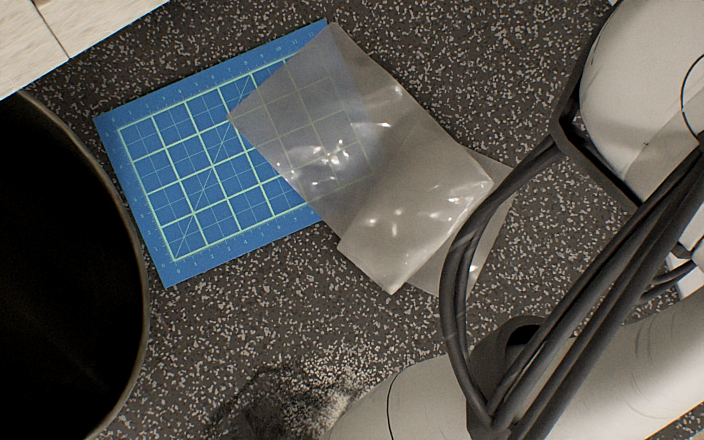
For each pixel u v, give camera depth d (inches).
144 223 47.57
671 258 47.16
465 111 48.22
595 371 21.61
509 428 21.64
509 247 47.63
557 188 47.89
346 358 47.13
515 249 47.62
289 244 47.61
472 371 21.74
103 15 24.77
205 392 46.96
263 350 47.15
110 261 43.17
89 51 48.44
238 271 47.48
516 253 47.60
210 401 46.92
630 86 19.66
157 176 47.78
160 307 47.32
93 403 43.17
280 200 47.69
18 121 39.61
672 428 46.87
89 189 42.33
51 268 43.60
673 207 18.87
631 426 21.37
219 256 47.44
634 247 19.78
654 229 18.83
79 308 43.46
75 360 43.56
